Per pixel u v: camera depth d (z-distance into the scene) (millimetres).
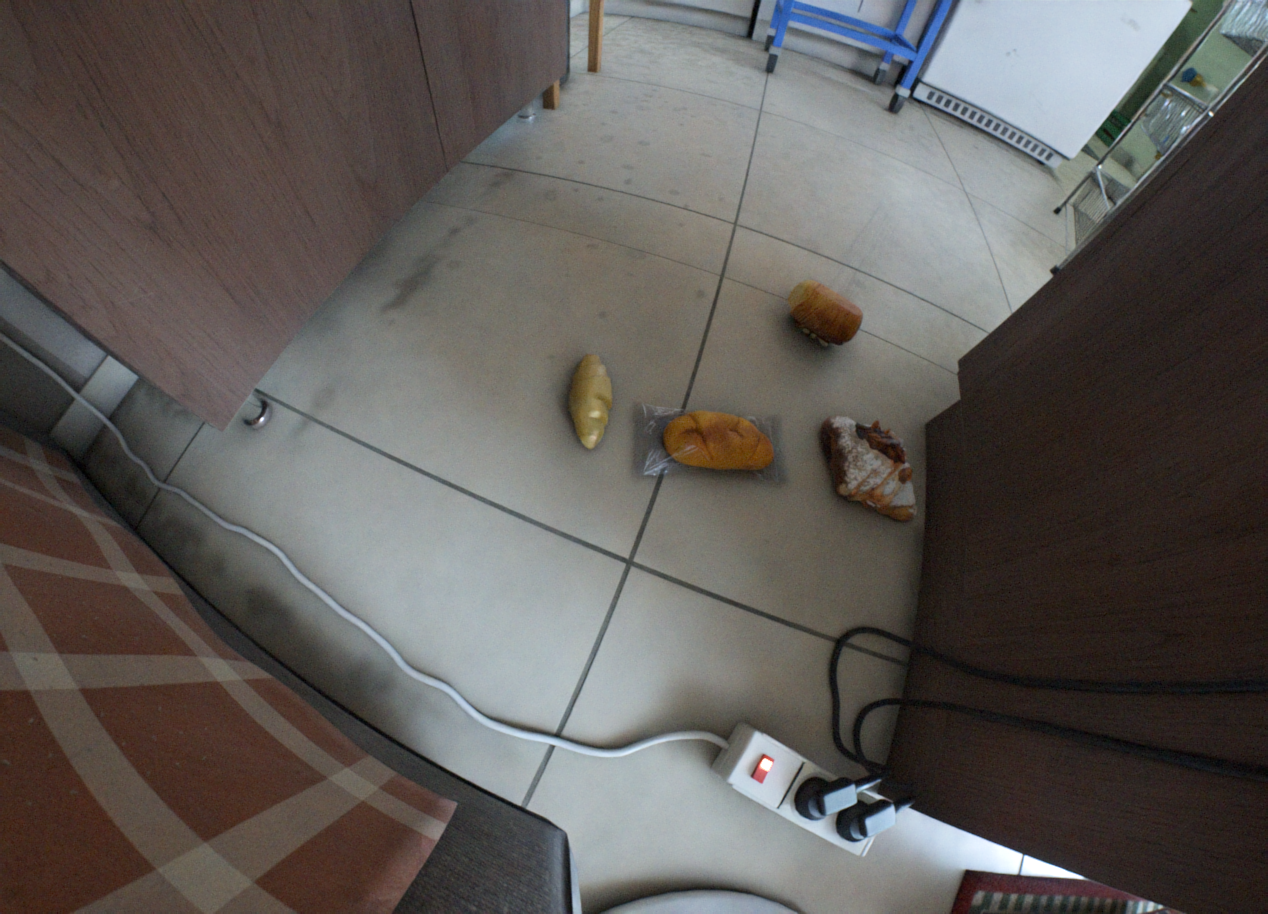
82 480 350
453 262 611
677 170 712
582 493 441
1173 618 105
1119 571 152
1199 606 92
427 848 143
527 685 359
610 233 626
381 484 456
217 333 335
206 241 288
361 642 380
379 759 225
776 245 609
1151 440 148
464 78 488
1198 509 106
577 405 451
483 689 359
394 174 465
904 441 446
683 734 321
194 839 84
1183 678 87
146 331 268
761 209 654
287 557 419
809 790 259
